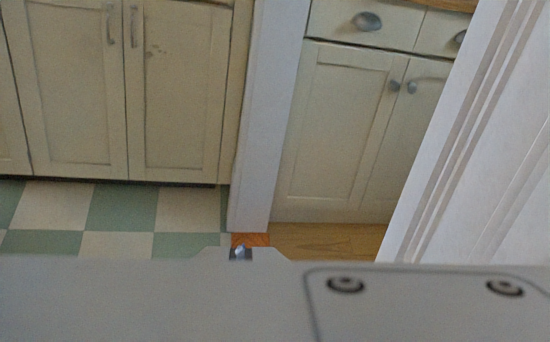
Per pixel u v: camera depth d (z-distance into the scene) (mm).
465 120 240
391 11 1338
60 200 1586
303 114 1485
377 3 1313
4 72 1284
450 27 1414
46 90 1351
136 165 1572
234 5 1327
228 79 1457
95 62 1336
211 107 1502
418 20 1375
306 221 1820
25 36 1239
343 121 1548
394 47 1412
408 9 1346
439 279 53
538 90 191
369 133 1597
